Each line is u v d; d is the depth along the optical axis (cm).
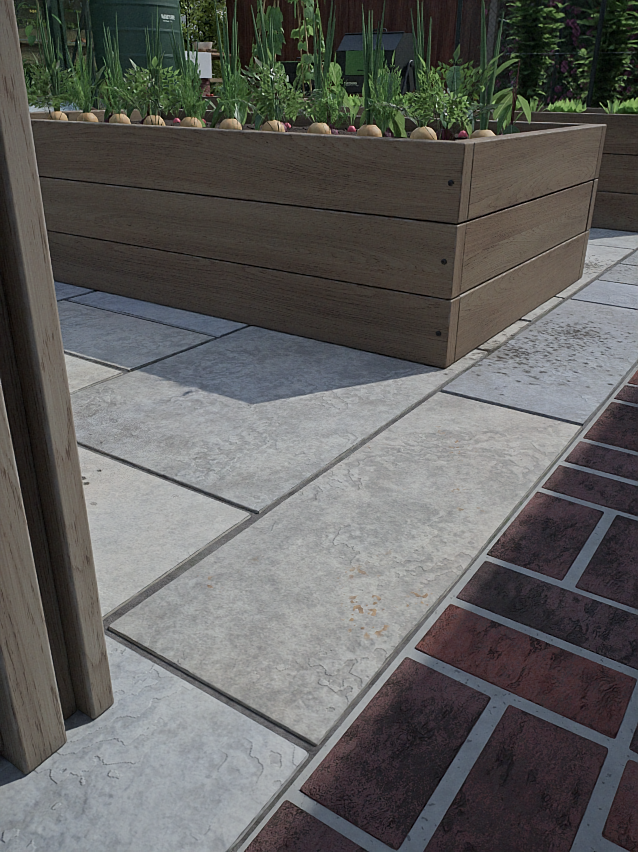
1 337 53.1
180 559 92.0
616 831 58.8
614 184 302.2
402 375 151.1
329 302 164.9
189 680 73.9
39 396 54.6
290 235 164.4
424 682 73.3
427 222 144.8
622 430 128.0
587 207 215.3
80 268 210.2
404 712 69.8
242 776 63.2
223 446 120.6
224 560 91.7
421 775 63.5
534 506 104.3
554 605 84.5
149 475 111.5
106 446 120.2
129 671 74.3
